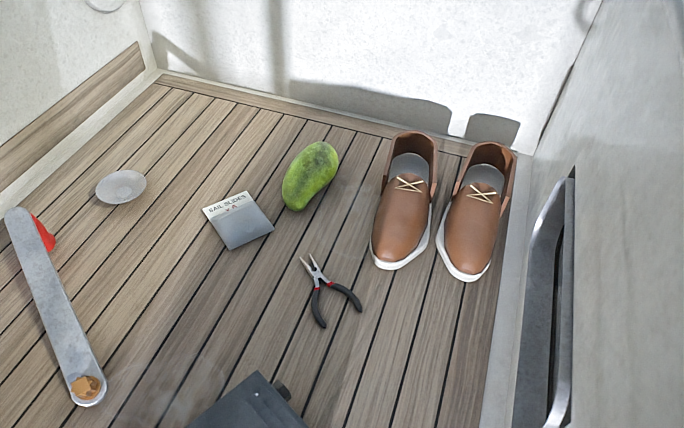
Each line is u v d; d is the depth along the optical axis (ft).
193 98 3.239
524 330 1.914
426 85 2.893
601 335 1.205
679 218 0.983
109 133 2.959
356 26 2.764
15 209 2.018
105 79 3.021
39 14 2.464
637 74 1.486
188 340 2.054
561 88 2.630
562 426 1.314
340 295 2.239
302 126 3.082
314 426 1.836
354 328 2.127
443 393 1.946
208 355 2.012
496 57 2.626
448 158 2.926
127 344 2.029
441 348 2.076
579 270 1.516
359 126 3.102
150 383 1.920
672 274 0.949
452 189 2.749
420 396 1.930
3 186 2.520
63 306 1.916
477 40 2.592
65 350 1.856
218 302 2.187
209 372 1.962
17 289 2.185
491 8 2.448
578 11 2.324
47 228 2.433
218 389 1.916
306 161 2.572
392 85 2.971
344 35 2.830
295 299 2.215
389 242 2.291
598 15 2.259
